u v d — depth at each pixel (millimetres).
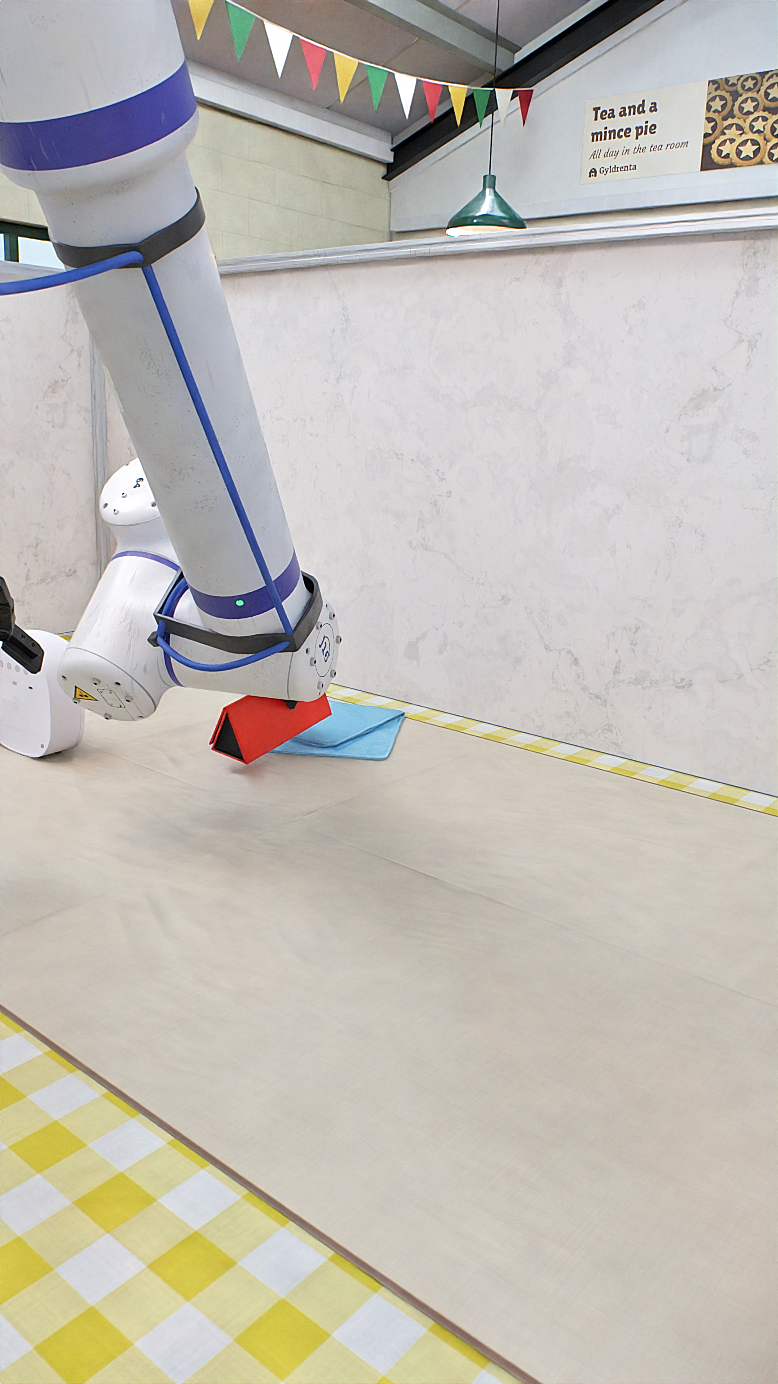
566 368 1305
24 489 1852
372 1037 723
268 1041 714
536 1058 705
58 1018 730
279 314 1603
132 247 619
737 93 5737
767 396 1152
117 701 958
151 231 626
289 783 1214
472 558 1454
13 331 1775
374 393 1512
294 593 884
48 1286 505
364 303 1493
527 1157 609
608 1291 514
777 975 822
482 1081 678
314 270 1542
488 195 4602
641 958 843
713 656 1250
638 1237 550
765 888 979
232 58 5852
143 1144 609
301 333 1581
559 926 892
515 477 1384
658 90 6011
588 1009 767
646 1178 594
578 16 6231
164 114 580
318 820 1107
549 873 997
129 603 954
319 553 1642
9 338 1772
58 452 1891
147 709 961
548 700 1416
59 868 968
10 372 1786
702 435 1208
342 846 1042
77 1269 516
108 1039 708
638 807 1177
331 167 6828
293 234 6681
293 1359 471
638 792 1225
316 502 1626
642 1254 538
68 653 941
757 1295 513
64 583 1956
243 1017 741
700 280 1175
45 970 792
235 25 4459
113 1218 551
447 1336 486
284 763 1282
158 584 971
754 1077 691
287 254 1545
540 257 1299
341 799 1169
